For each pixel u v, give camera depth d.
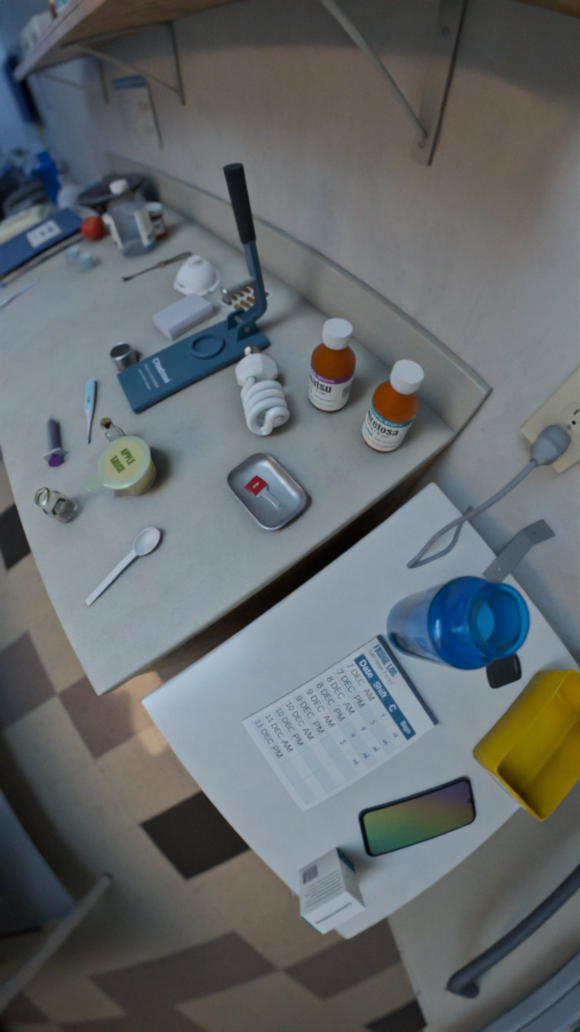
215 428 0.478
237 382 0.507
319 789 0.350
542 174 0.179
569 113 0.123
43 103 1.041
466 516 0.356
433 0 0.105
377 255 0.405
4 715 1.050
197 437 0.473
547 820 0.370
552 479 0.382
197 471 0.454
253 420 0.437
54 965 0.560
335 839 0.329
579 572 0.409
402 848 0.313
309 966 0.677
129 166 0.767
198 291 0.587
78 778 0.983
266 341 0.519
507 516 0.499
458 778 0.351
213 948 0.711
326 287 0.510
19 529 1.353
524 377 0.340
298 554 0.415
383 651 0.414
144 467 0.403
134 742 1.056
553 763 0.332
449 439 0.474
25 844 0.687
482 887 0.327
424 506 0.494
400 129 0.243
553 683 0.341
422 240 0.333
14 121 1.979
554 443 0.288
